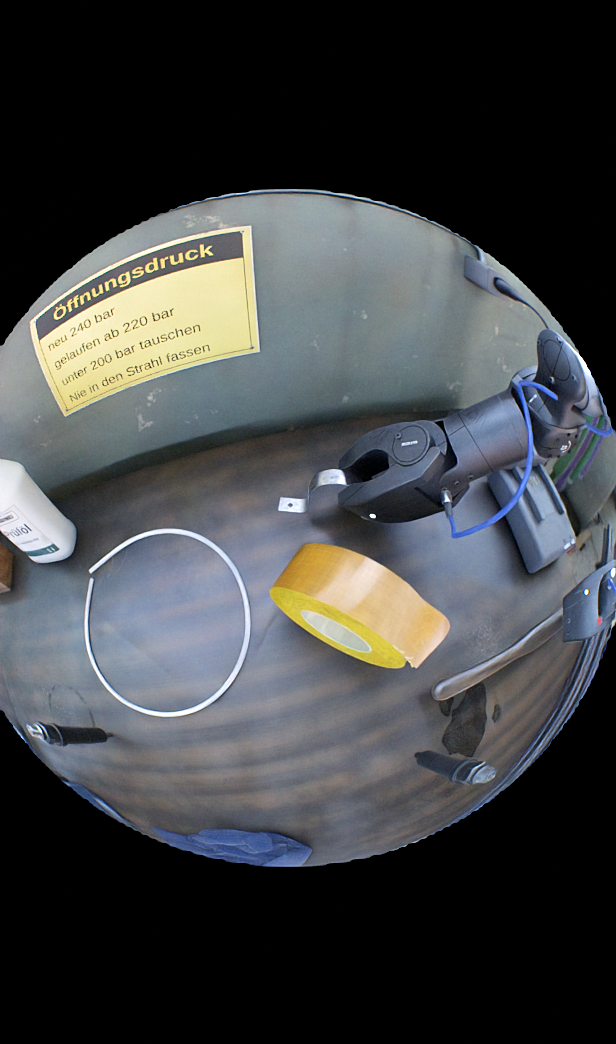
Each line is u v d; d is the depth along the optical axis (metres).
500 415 0.195
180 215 0.130
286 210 0.167
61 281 0.127
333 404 0.497
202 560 0.358
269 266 0.256
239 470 0.421
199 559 0.359
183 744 0.252
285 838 0.178
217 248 0.210
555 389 0.131
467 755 0.224
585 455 0.882
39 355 0.223
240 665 0.296
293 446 0.440
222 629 0.319
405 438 0.263
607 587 0.152
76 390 0.310
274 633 0.317
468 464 0.232
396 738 0.253
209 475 0.418
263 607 0.331
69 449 0.393
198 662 0.301
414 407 0.543
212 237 0.191
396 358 0.429
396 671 0.292
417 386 0.494
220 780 0.231
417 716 0.264
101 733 0.218
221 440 0.502
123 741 0.244
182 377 0.373
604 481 0.949
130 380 0.340
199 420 0.450
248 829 0.190
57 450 0.381
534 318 0.301
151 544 0.369
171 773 0.230
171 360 0.339
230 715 0.273
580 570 1.190
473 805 0.153
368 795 0.216
